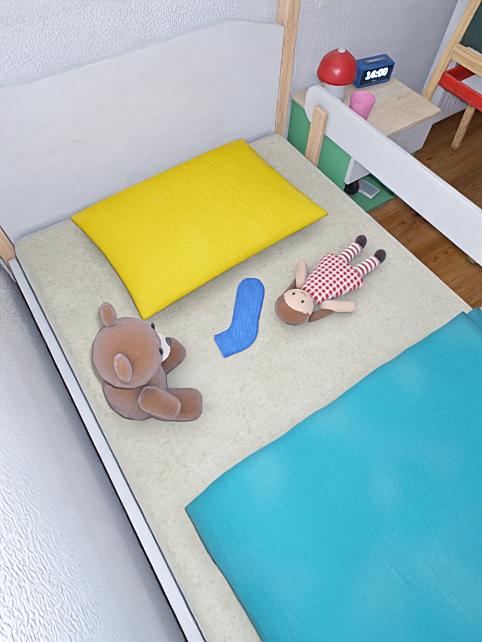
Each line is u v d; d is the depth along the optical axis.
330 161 1.334
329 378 0.892
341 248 1.077
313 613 0.577
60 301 0.983
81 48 0.915
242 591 0.621
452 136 1.930
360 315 0.974
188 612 0.741
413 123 1.266
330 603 0.580
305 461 0.668
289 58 1.169
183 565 0.715
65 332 0.944
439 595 0.599
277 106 1.280
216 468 0.795
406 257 1.064
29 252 1.057
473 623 0.580
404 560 0.620
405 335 0.948
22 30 0.832
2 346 0.711
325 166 1.368
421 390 0.737
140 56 0.938
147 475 0.786
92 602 0.476
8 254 1.127
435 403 0.728
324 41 1.272
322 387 0.881
